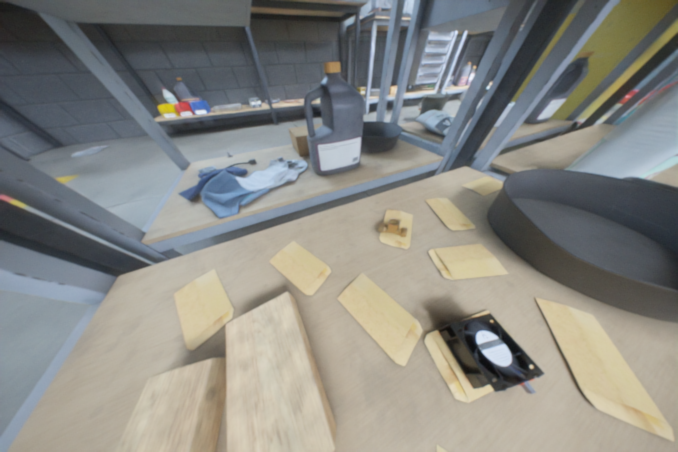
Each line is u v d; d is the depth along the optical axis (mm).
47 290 232
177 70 1650
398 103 883
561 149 637
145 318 246
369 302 244
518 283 260
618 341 202
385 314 231
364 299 248
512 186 387
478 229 349
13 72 1317
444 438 155
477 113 575
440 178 514
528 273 272
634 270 264
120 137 1810
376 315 231
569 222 347
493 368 162
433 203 416
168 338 226
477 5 512
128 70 1498
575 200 375
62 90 1462
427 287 262
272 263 306
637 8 744
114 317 249
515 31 388
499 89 452
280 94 2131
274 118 1897
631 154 358
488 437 154
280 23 1716
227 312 246
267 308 209
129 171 1114
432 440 155
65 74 1417
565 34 336
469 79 2614
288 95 2174
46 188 254
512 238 295
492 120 489
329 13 1709
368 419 166
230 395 153
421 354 201
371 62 1798
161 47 1521
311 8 1434
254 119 2203
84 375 201
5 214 218
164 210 452
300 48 1909
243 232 626
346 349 208
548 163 556
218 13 393
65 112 1549
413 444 153
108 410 178
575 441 151
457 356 190
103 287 279
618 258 281
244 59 1787
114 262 319
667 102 312
